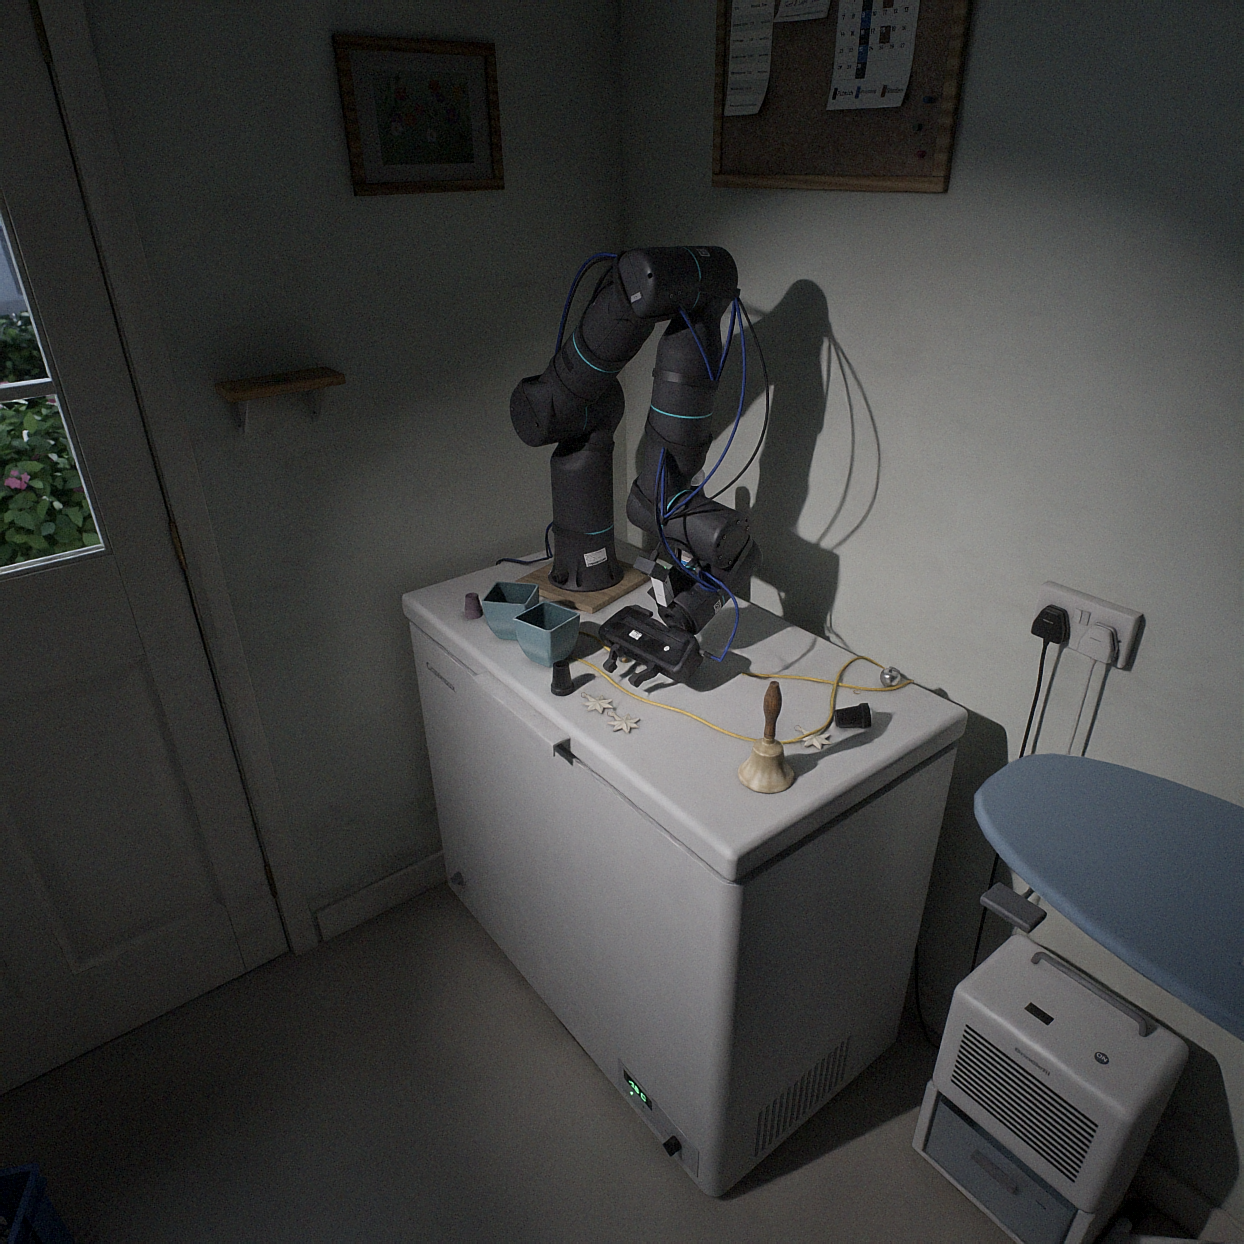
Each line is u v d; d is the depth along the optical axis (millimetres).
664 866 1288
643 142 1760
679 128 1672
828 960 1433
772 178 1517
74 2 1190
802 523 1731
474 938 2091
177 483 1505
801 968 1380
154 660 1610
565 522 1740
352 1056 1817
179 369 1456
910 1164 1603
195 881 1836
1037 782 1205
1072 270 1187
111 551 1502
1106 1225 1502
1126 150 1091
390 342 1662
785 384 1657
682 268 1276
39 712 1523
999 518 1388
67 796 1605
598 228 1848
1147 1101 1239
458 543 1923
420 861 2190
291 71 1396
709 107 1599
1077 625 1310
